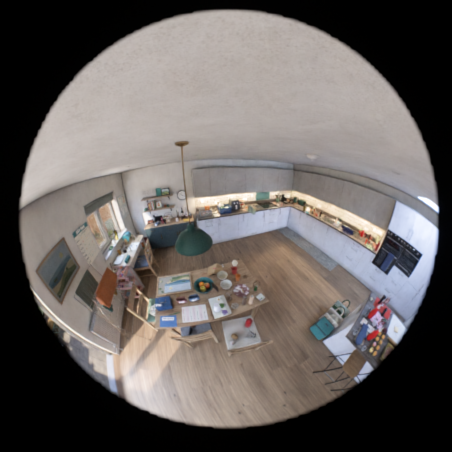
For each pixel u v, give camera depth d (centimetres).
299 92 14.3
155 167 269.8
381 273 108.3
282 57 5.7
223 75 12.2
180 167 294.3
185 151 120.6
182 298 124.8
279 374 63.4
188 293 137.3
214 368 82.4
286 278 234.3
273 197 435.9
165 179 292.4
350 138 27.8
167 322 95.6
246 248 340.5
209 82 14.3
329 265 243.9
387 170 37.0
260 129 49.0
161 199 309.0
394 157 14.8
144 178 269.3
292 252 311.8
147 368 56.3
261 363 86.8
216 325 151.2
